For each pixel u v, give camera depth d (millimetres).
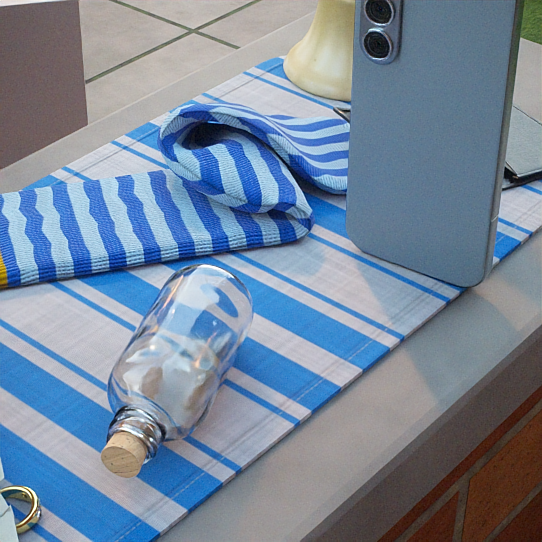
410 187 570
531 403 685
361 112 564
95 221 611
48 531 464
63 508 473
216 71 757
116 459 465
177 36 2080
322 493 484
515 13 500
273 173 617
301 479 490
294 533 469
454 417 530
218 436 505
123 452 462
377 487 498
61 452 497
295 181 656
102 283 585
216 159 616
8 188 653
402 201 576
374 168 576
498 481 693
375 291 582
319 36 729
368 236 597
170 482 485
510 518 734
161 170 648
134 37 2077
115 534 464
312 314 568
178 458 495
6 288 581
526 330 565
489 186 547
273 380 532
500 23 505
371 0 529
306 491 485
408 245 587
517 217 631
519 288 588
